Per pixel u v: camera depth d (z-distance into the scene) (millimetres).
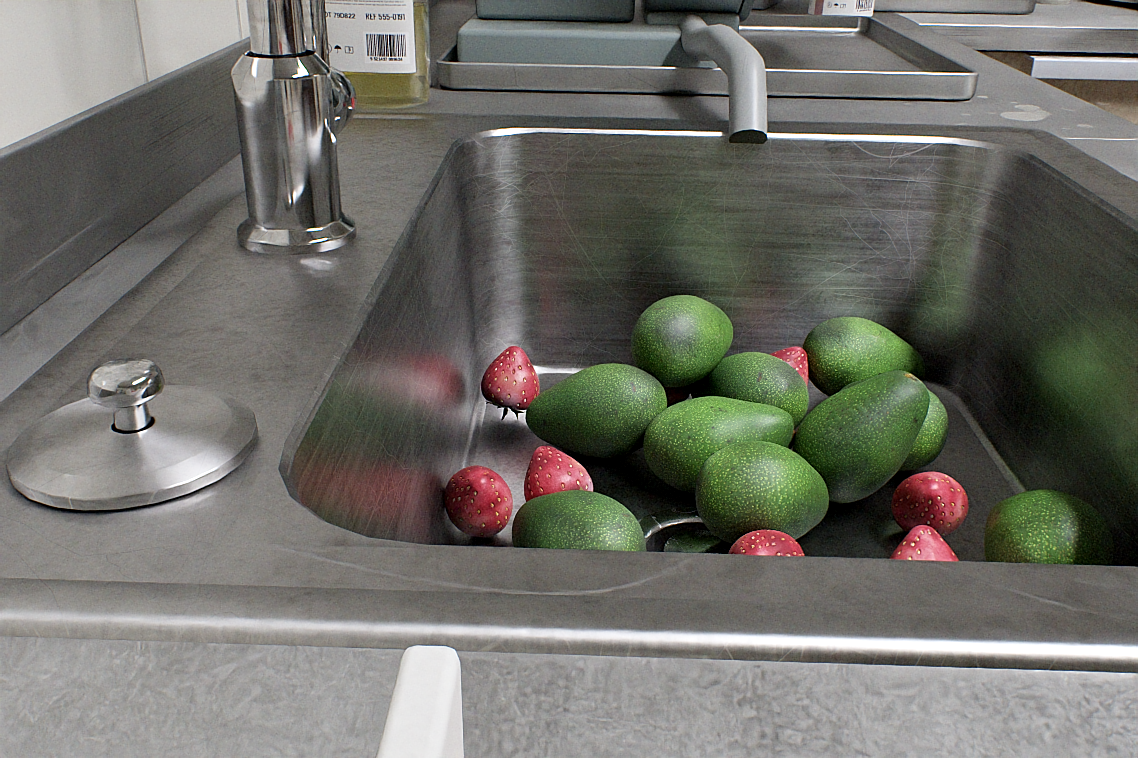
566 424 625
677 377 636
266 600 239
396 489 446
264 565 253
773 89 817
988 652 228
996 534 508
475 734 208
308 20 494
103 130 454
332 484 348
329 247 465
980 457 654
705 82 816
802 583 250
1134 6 1497
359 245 472
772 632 231
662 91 822
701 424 584
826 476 577
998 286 681
